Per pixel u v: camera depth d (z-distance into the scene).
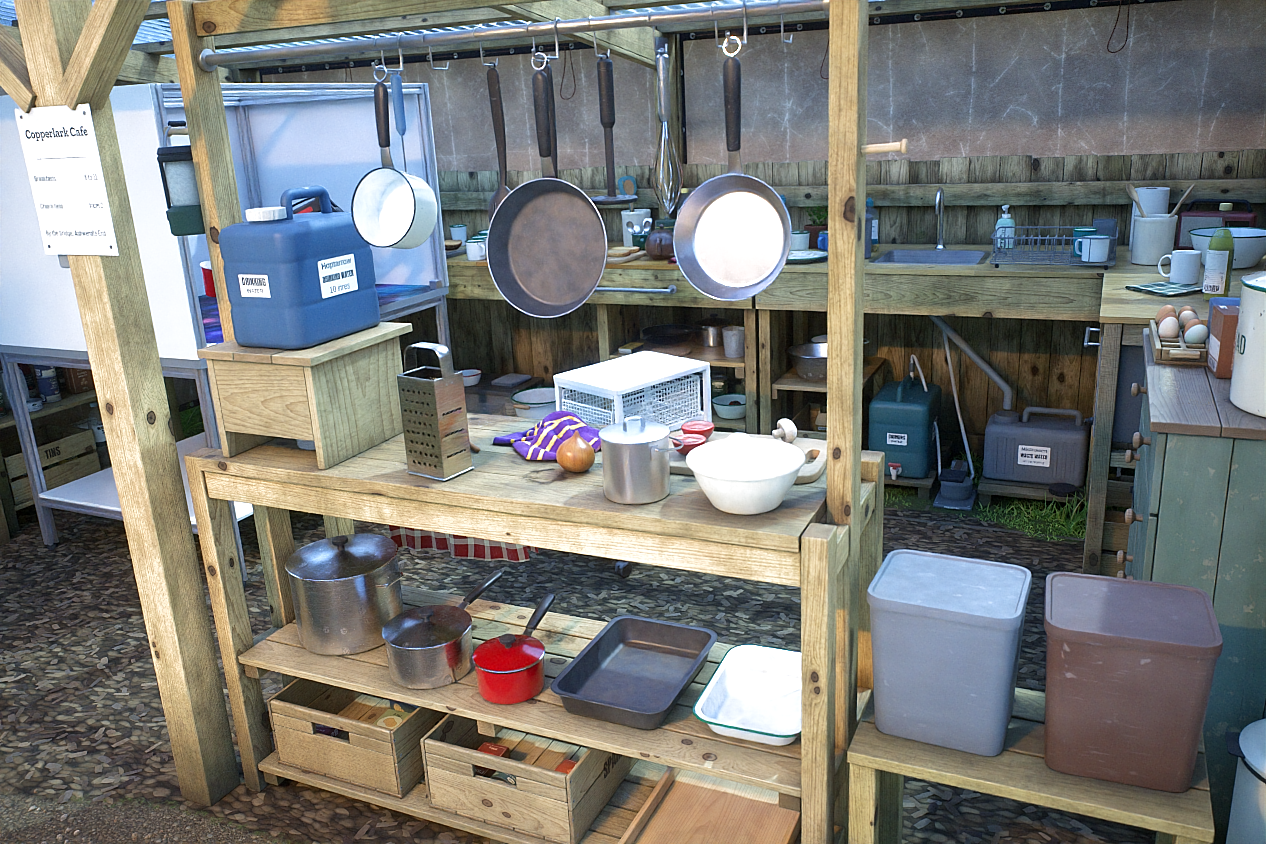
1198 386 2.069
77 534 4.007
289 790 2.397
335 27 4.359
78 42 1.826
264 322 2.017
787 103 4.332
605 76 1.762
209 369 2.082
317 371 1.983
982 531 3.602
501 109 1.880
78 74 1.848
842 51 1.525
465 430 1.955
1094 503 2.891
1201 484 1.881
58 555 3.819
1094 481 2.873
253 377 2.036
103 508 3.657
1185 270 3.091
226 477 2.142
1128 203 3.829
